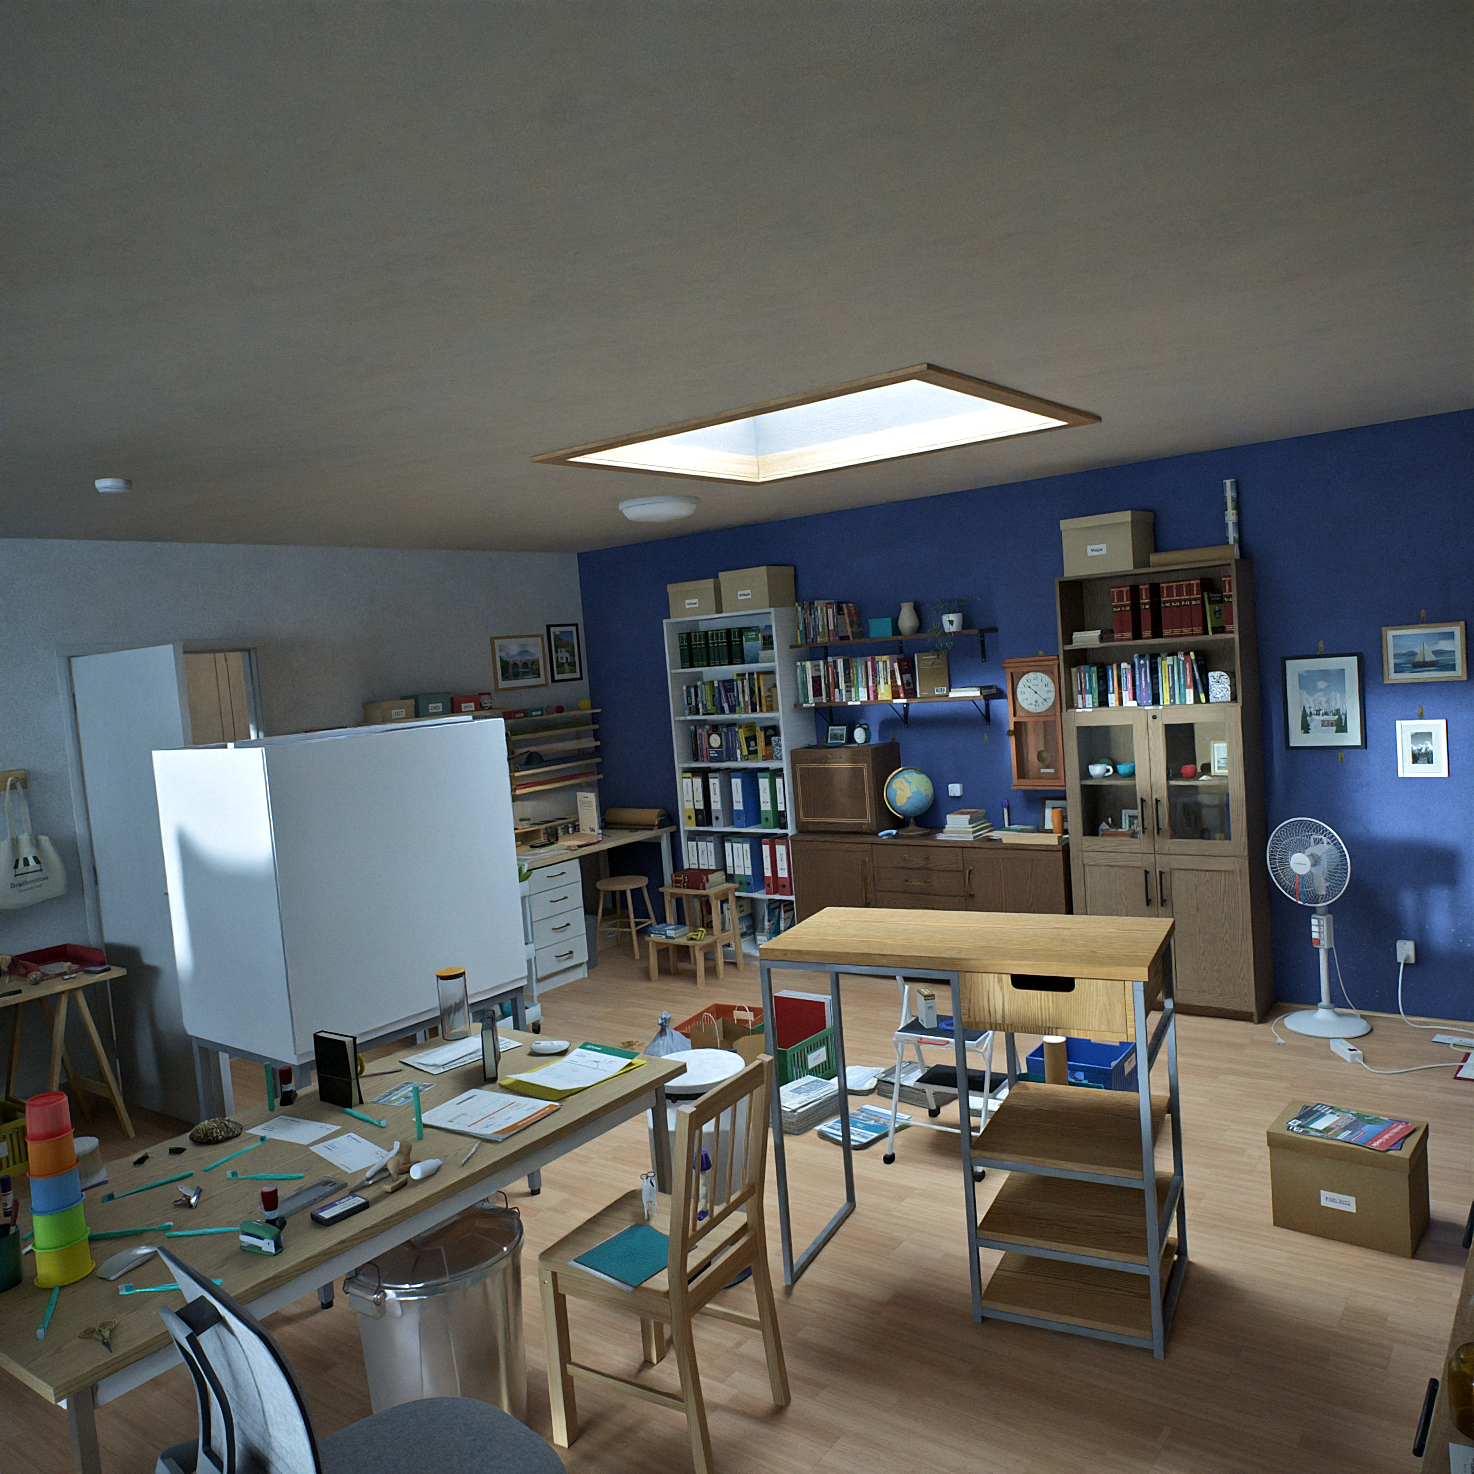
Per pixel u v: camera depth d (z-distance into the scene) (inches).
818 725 267.12
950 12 55.26
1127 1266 114.64
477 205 73.53
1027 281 99.06
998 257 92.07
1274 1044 194.09
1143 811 209.57
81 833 206.36
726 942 262.69
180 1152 109.64
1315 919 198.30
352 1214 93.96
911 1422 107.84
